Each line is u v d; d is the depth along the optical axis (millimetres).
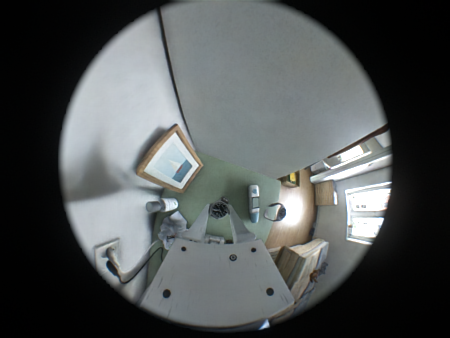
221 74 86
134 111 61
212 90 124
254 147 262
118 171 58
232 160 412
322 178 873
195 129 273
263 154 276
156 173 128
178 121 221
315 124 84
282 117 126
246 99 126
